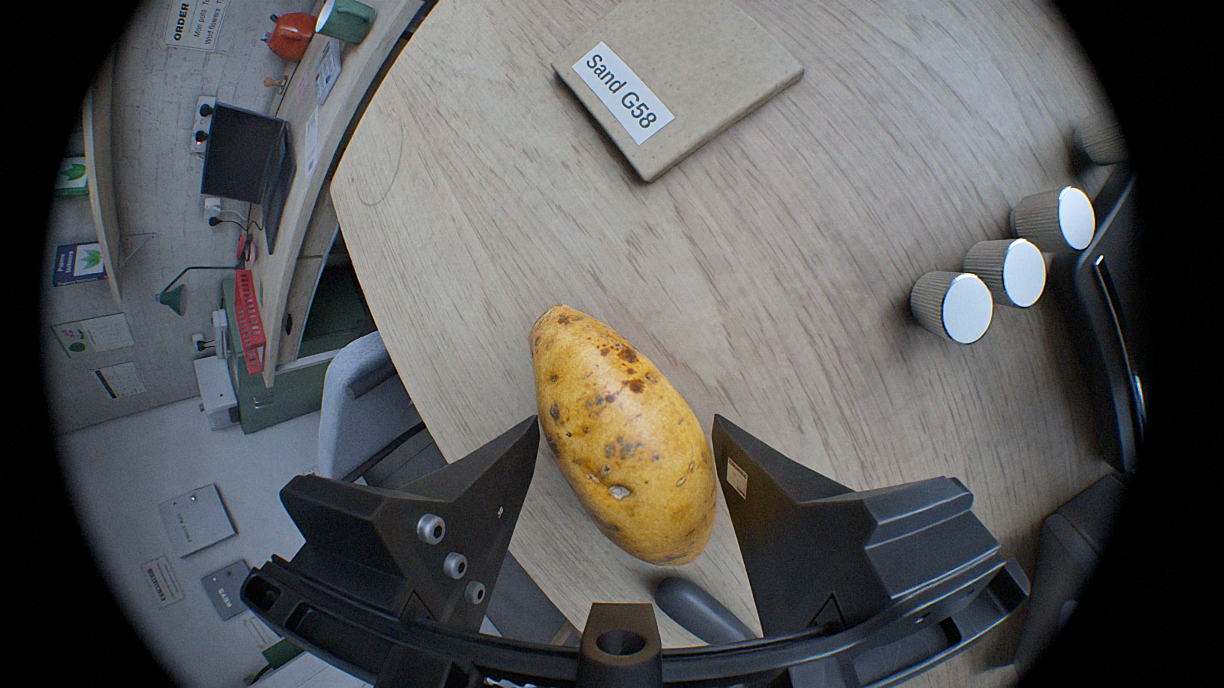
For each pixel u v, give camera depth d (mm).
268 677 653
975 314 60
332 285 1693
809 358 112
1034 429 65
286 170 608
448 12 160
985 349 78
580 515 168
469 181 167
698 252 124
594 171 137
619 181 133
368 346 386
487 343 176
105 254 389
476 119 160
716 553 138
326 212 713
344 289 1751
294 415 1959
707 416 132
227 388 1373
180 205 695
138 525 708
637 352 114
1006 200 66
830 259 104
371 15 400
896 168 86
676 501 94
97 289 492
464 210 171
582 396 103
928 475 91
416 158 184
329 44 469
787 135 102
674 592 134
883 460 101
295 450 1980
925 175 81
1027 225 55
